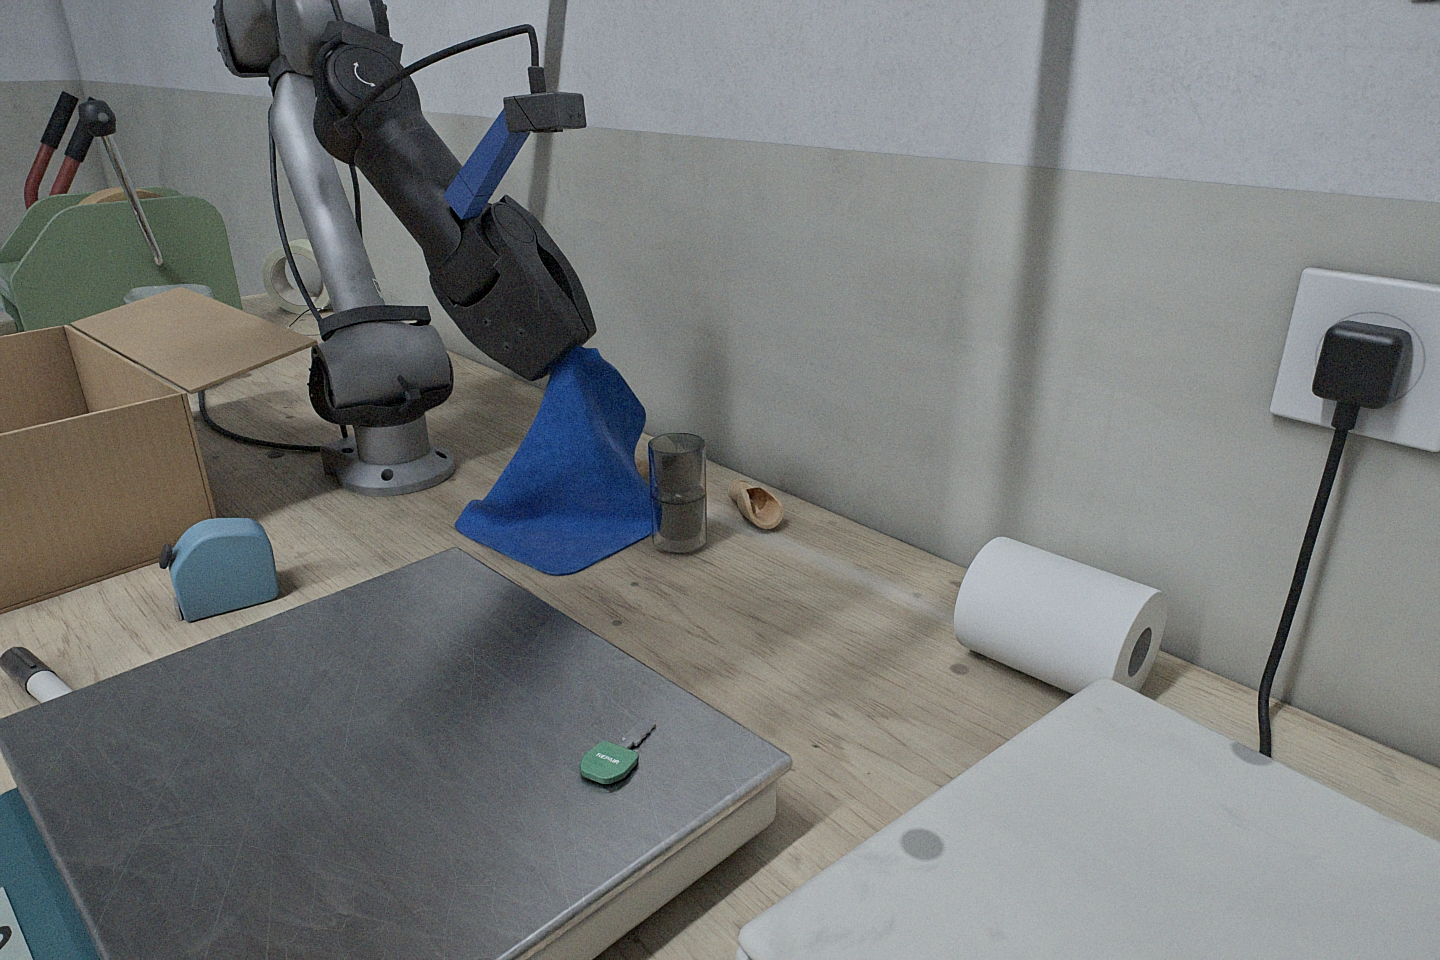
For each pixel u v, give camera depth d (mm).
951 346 721
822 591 733
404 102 741
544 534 816
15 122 2312
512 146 703
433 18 1118
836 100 735
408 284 1361
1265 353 562
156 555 779
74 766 483
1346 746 569
